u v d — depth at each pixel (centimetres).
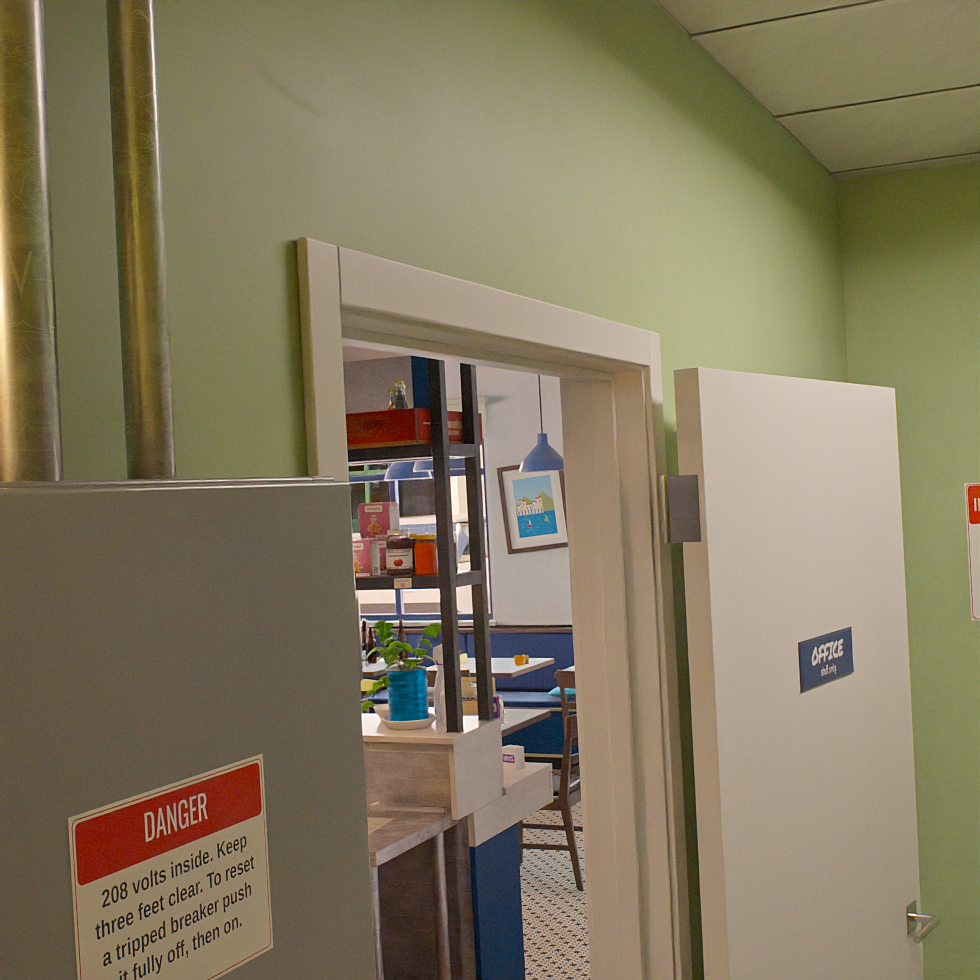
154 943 77.4
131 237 89.9
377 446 411.7
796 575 221.1
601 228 187.5
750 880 201.9
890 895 250.7
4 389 78.2
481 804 418.5
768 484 213.6
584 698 204.7
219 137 108.0
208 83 107.0
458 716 411.0
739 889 198.8
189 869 80.6
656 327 207.5
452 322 141.5
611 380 200.9
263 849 87.5
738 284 253.9
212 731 83.4
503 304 153.4
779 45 240.5
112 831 74.7
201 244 105.2
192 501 82.8
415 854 421.7
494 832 425.3
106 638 75.2
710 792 195.9
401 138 135.9
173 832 79.5
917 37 239.3
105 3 96.3
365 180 128.9
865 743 243.3
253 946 85.9
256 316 111.5
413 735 410.0
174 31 103.4
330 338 119.5
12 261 78.4
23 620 69.6
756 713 206.2
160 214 91.1
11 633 68.8
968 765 340.0
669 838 200.0
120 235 90.3
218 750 83.9
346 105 126.4
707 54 243.2
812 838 221.7
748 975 200.0
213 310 106.2
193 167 104.8
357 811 98.3
